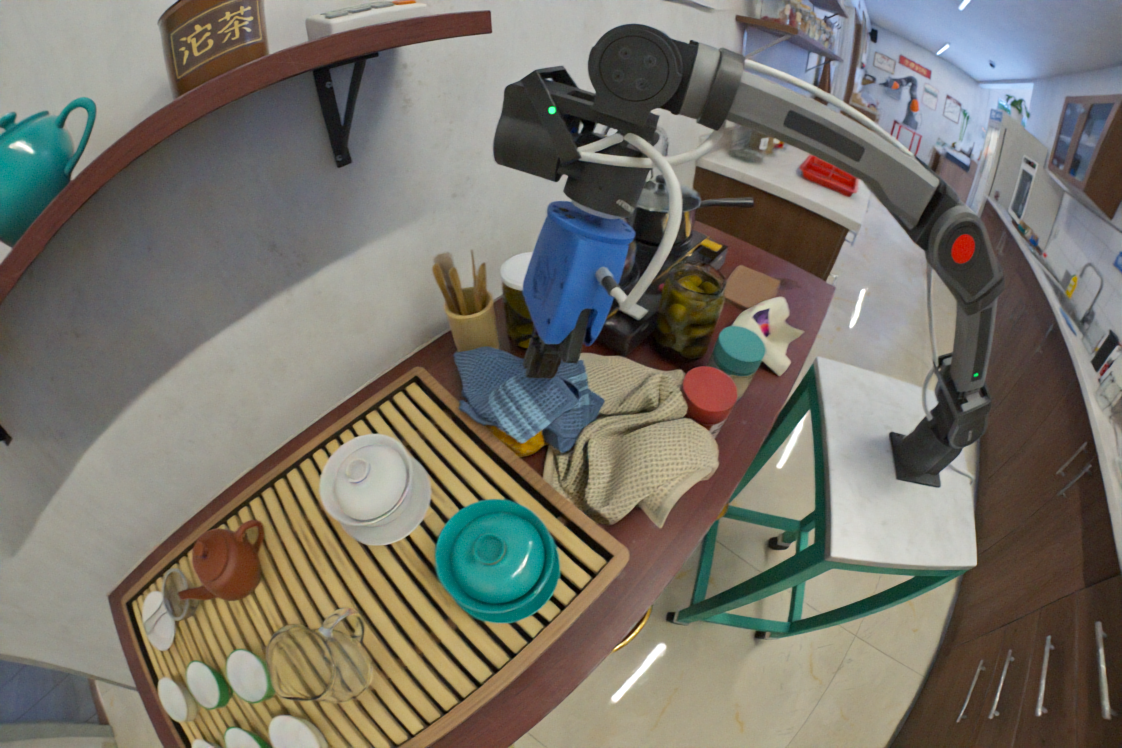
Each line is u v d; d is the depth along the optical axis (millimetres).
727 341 484
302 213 368
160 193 228
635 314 569
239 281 346
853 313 1792
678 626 901
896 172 178
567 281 287
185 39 112
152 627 206
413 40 213
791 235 916
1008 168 1209
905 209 191
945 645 554
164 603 231
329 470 340
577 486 430
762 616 885
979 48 1032
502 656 278
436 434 442
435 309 602
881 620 769
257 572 294
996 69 1104
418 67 367
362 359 540
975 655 330
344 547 385
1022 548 405
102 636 202
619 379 484
